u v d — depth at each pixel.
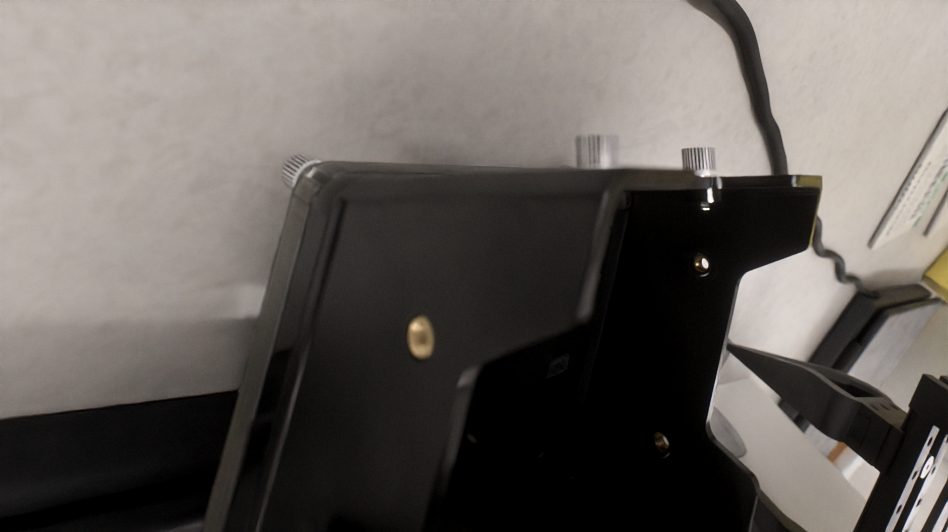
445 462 0.068
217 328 0.129
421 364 0.073
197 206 0.113
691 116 0.206
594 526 0.132
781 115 0.250
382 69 0.124
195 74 0.102
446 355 0.070
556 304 0.062
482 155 0.153
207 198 0.114
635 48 0.170
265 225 0.124
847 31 0.250
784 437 0.368
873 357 0.534
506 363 0.119
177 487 0.119
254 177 0.118
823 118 0.279
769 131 0.239
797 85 0.246
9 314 0.102
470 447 0.114
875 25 0.265
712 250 0.143
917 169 0.414
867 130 0.324
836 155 0.313
